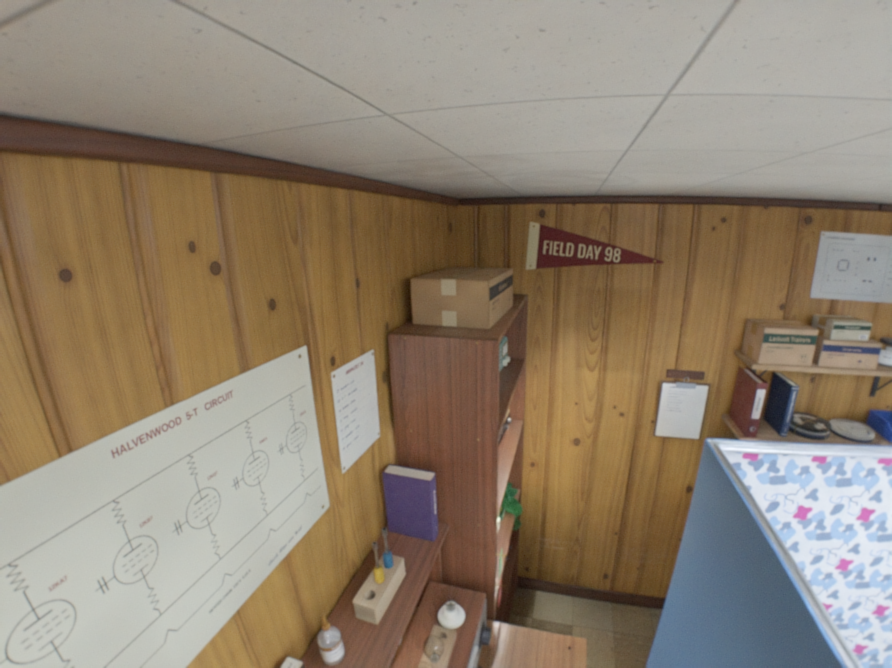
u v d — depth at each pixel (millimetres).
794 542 894
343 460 972
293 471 782
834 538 866
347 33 237
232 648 609
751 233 1494
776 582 525
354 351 1009
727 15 204
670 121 449
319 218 832
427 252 1488
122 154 403
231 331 619
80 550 385
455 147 626
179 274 520
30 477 340
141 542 462
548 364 1867
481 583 1310
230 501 619
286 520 760
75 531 382
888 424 1380
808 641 428
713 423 1734
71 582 372
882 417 1485
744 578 622
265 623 696
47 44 197
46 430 360
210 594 569
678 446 1802
